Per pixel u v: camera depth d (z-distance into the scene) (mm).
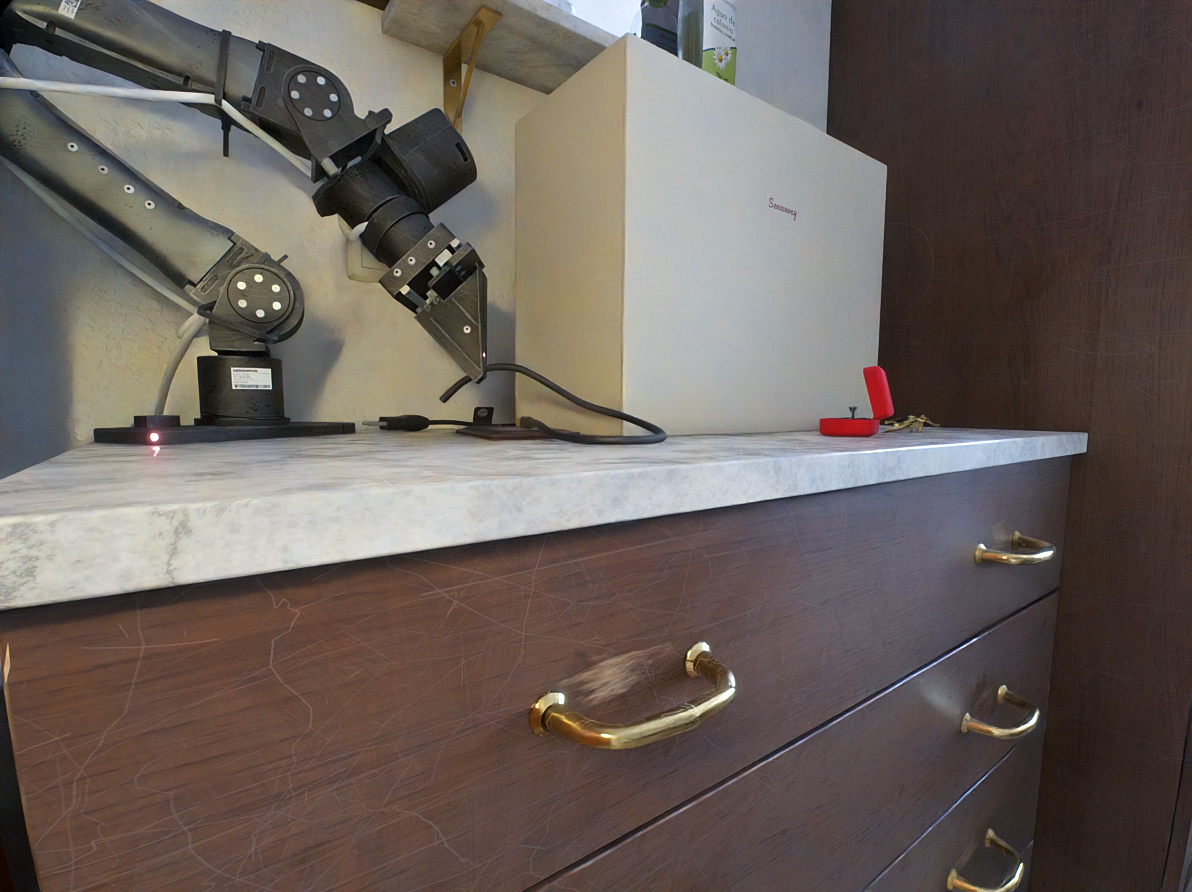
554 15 594
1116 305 770
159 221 417
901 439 520
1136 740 778
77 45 394
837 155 662
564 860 276
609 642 281
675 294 527
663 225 512
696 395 555
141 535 160
